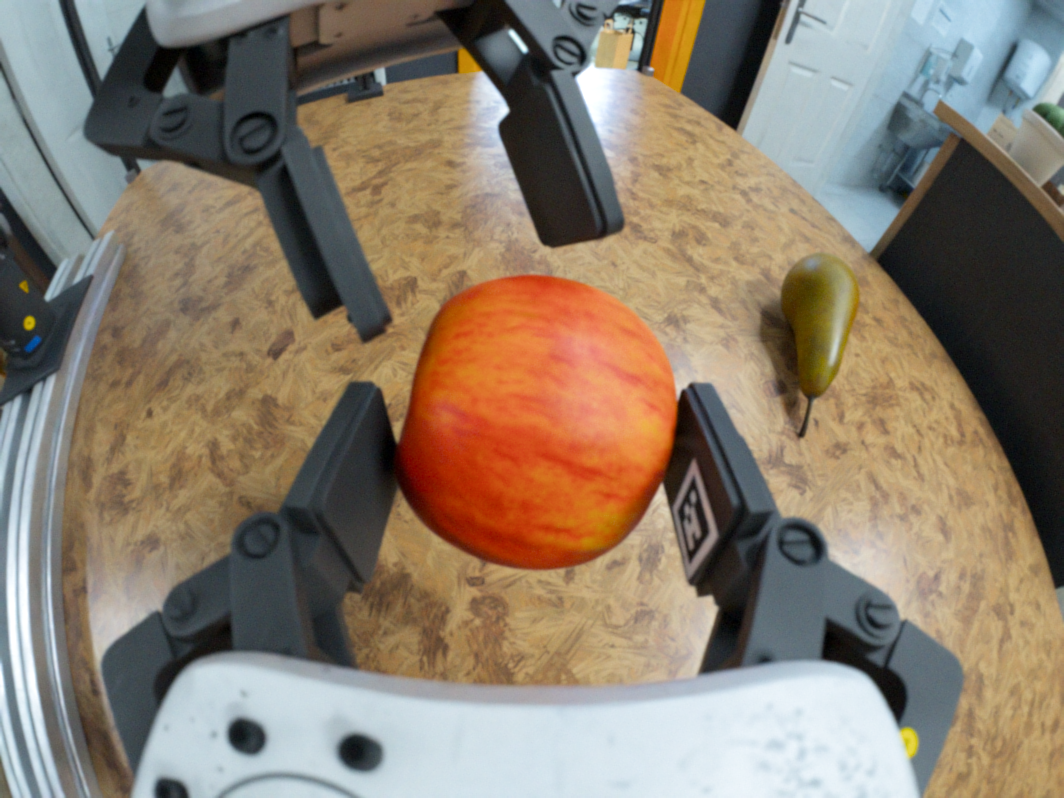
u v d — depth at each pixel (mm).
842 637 50
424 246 336
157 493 205
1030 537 230
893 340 343
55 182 668
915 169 2236
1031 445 274
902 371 322
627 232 368
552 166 87
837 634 51
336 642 64
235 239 335
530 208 105
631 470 77
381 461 93
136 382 244
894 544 231
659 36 1219
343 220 63
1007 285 276
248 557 56
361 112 493
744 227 401
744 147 529
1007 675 157
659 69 1318
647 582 216
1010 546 226
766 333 321
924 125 1525
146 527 191
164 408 237
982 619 191
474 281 319
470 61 1052
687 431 89
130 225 355
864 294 375
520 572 214
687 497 86
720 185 444
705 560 74
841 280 263
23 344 174
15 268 149
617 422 75
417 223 353
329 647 63
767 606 50
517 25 69
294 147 55
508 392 72
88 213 877
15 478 143
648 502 86
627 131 496
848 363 316
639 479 79
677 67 1270
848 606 52
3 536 123
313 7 54
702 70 1316
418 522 223
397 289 309
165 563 183
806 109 1384
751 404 283
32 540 132
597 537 82
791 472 257
